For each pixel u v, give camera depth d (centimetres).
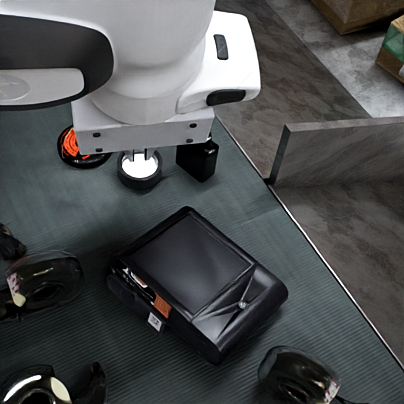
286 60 98.6
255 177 67.8
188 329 52.6
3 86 33.1
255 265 57.8
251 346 56.4
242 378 54.6
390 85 104.6
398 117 72.7
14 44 30.3
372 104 101.5
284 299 57.1
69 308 57.1
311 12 114.4
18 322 55.9
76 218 62.9
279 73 93.1
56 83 33.5
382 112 100.6
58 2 29.8
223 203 65.4
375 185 82.0
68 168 66.5
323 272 61.5
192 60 38.9
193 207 64.8
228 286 55.3
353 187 78.3
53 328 55.8
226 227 63.7
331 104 94.8
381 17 111.8
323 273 61.5
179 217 59.9
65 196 64.3
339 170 73.7
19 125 69.4
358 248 68.2
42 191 64.5
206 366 54.9
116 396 52.8
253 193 66.5
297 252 62.6
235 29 44.3
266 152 73.3
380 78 105.4
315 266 61.9
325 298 59.9
